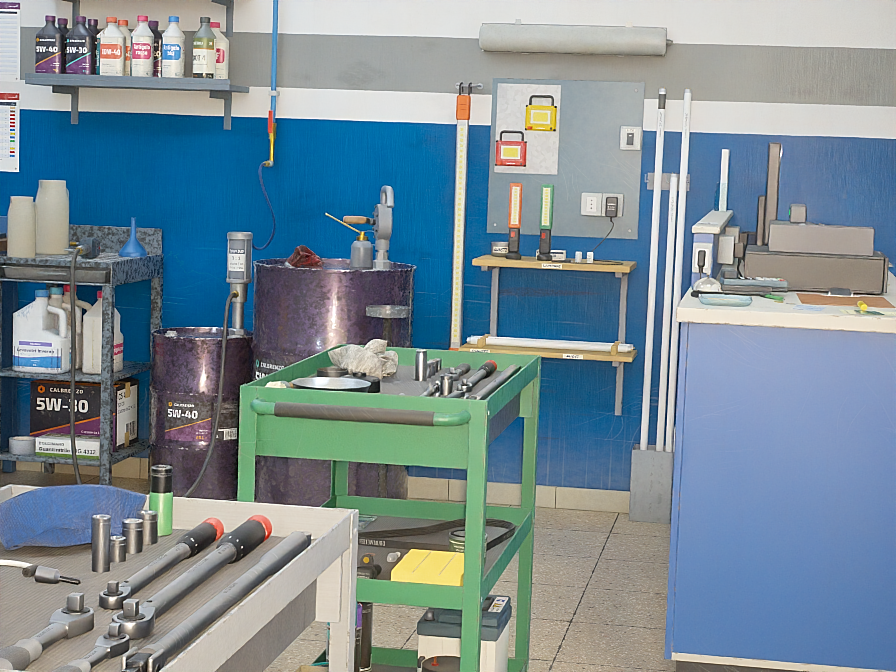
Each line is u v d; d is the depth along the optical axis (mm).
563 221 6459
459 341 6489
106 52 6478
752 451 4249
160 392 6404
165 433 6407
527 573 3978
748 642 4296
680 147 6362
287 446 3303
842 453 4212
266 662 1952
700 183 6362
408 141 6535
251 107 6627
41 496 2086
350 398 3241
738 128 6319
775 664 4290
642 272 6430
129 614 1748
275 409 3192
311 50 6566
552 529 6194
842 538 4231
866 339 4176
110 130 6734
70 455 6371
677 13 6318
